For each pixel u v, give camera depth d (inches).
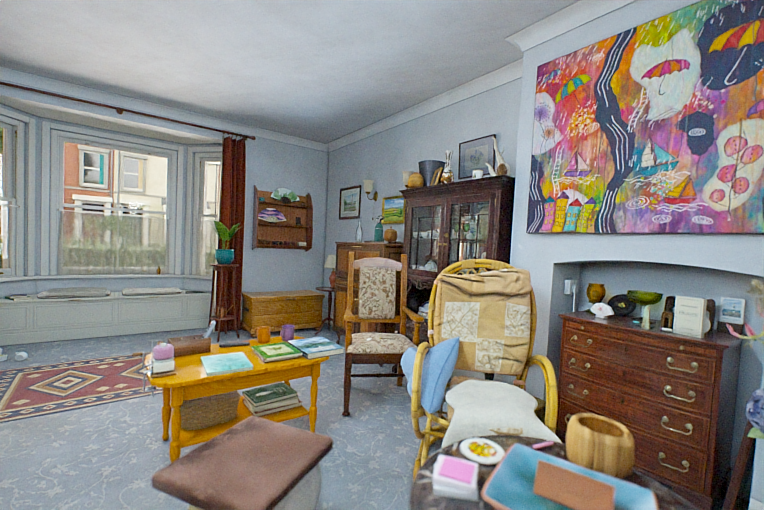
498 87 111.89
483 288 72.93
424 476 34.65
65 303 145.69
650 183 68.12
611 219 73.45
